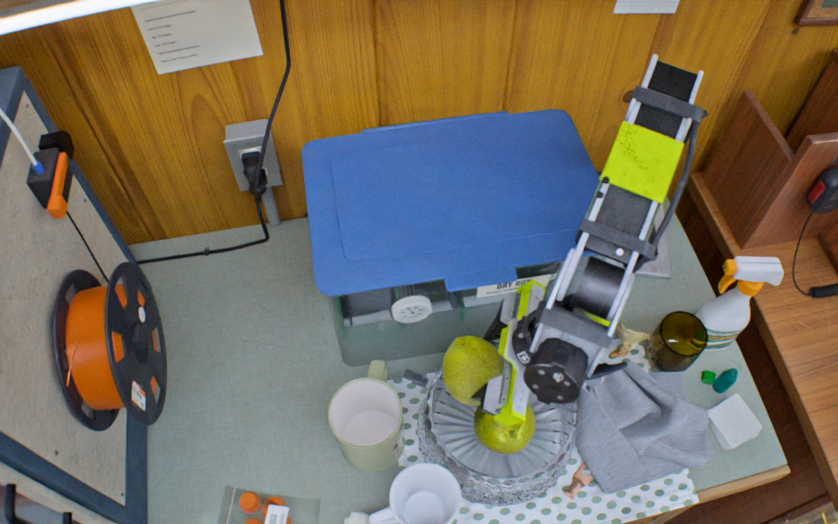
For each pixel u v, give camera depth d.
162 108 0.882
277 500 0.846
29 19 0.490
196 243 1.111
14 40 0.733
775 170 0.965
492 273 0.783
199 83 0.859
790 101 1.103
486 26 0.868
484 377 0.807
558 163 0.880
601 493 0.862
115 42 0.774
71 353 0.663
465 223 0.824
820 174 0.937
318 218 0.833
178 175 1.000
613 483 0.866
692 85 0.663
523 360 0.734
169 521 0.845
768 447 0.889
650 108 0.665
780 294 1.049
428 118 0.999
